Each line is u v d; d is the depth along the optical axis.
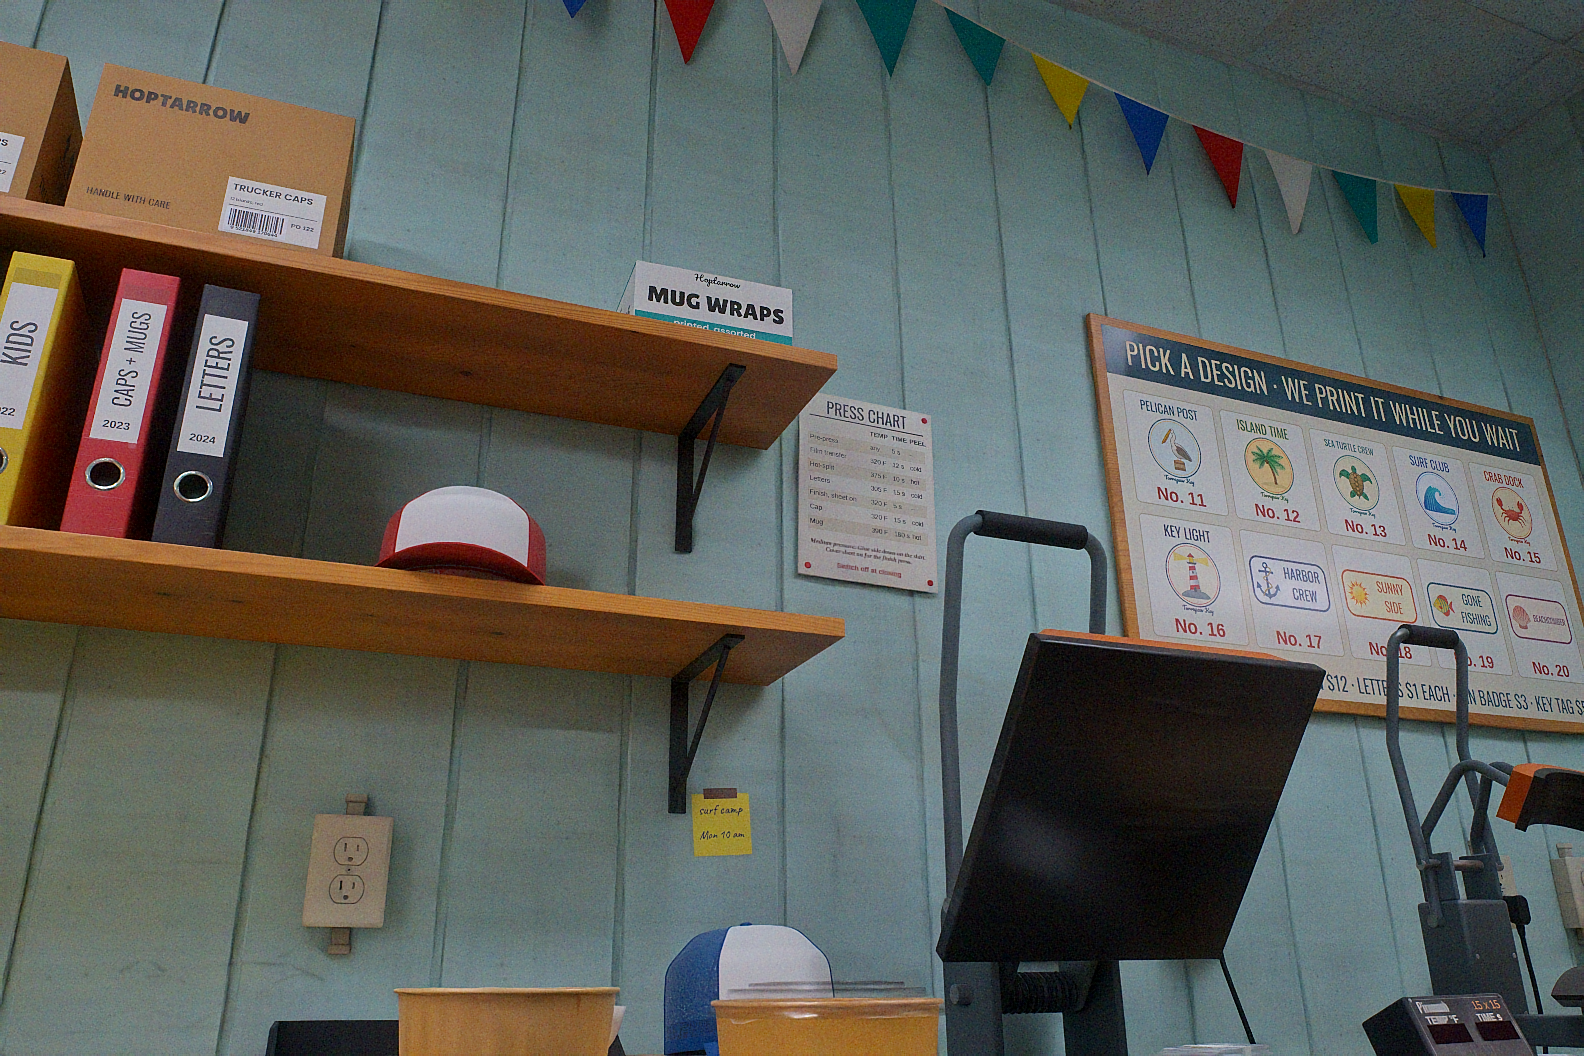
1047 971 1.513
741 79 1.856
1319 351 2.164
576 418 1.526
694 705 1.460
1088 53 2.215
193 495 1.153
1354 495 2.032
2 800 1.148
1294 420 2.041
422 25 1.664
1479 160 2.626
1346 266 2.288
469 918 1.275
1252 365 2.049
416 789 1.302
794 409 1.508
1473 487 2.168
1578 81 2.423
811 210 1.815
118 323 1.113
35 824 1.152
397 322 1.298
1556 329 2.434
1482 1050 1.178
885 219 1.867
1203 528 1.867
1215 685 1.227
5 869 1.129
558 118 1.696
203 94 1.242
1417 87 2.449
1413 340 2.288
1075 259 2.000
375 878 1.220
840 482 1.648
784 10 1.907
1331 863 1.752
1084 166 2.105
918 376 1.779
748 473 1.606
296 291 1.237
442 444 1.455
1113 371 1.914
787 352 1.392
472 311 1.279
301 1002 1.186
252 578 1.085
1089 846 1.244
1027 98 2.102
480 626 1.237
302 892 1.222
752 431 1.567
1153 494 1.852
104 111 1.194
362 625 1.231
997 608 1.684
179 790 1.211
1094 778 1.216
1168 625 1.769
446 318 1.292
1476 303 2.418
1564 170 2.457
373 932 1.235
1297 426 2.038
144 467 1.104
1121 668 1.182
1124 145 2.158
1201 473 1.908
